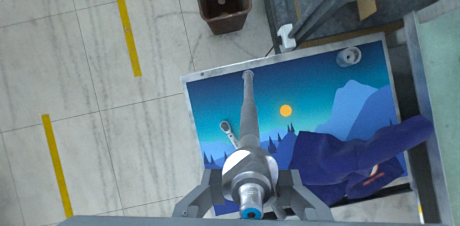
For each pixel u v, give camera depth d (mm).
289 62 638
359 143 564
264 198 132
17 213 1420
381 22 881
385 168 645
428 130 512
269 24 1278
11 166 1410
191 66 1386
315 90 641
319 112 643
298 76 639
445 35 566
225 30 1305
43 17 1380
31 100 1396
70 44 1383
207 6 1364
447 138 575
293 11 885
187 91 643
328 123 644
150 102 1394
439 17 531
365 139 645
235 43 1381
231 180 134
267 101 642
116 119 1398
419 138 511
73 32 1381
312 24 696
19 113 1398
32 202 1417
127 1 1374
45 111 1398
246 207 116
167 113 1396
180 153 1404
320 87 640
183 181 1410
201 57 1384
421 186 780
